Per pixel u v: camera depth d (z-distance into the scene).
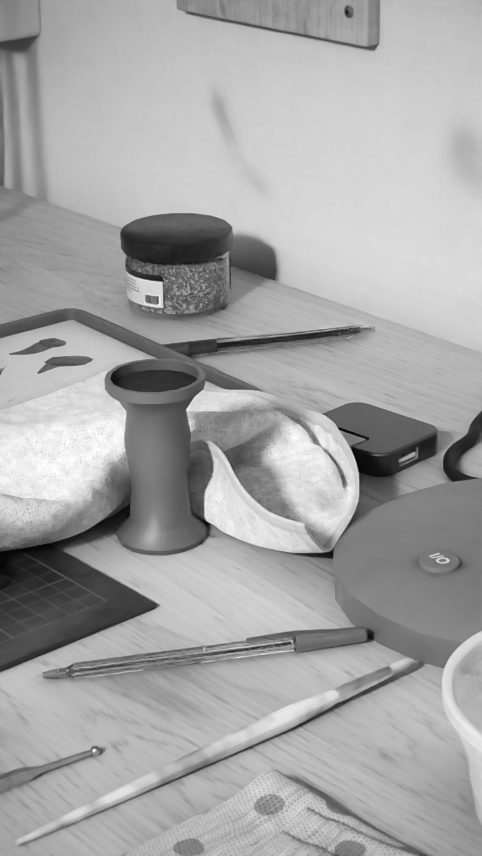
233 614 0.817
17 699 0.754
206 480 0.900
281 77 1.213
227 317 1.187
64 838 0.664
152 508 0.871
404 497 0.874
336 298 1.228
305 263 1.244
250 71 1.236
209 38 1.260
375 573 0.805
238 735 0.712
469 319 1.135
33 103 1.454
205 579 0.849
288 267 1.259
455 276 1.134
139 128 1.352
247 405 0.991
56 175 1.455
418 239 1.151
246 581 0.846
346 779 0.695
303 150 1.215
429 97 1.111
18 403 1.014
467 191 1.107
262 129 1.242
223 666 0.775
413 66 1.115
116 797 0.681
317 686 0.758
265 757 0.710
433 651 0.769
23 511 0.833
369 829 0.655
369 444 0.957
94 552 0.877
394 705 0.743
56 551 0.873
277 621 0.810
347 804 0.680
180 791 0.690
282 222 1.251
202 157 1.302
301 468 0.932
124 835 0.665
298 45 1.191
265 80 1.226
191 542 0.877
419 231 1.149
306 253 1.240
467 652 0.679
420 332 1.152
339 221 1.205
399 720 0.733
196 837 0.655
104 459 0.883
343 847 0.644
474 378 1.077
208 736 0.725
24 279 1.270
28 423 0.984
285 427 0.939
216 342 1.119
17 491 0.920
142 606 0.820
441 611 0.774
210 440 0.908
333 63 1.170
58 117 1.431
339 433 0.929
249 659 0.780
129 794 0.684
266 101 1.231
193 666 0.776
